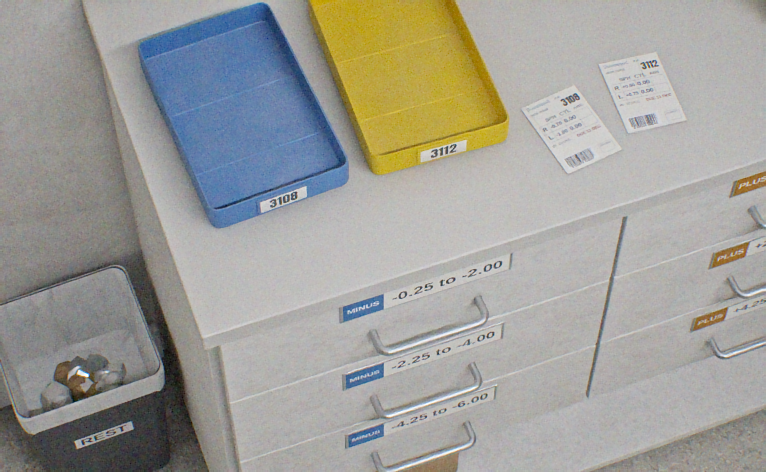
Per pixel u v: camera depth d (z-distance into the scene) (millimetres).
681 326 2341
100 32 2110
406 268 1932
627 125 2034
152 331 2832
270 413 2118
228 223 1950
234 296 1912
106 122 2375
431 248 1945
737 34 2111
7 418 2849
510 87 2065
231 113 2037
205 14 2125
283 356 2013
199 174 1990
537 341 2219
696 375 2784
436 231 1957
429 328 2085
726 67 2083
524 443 2721
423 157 1986
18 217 2477
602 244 2069
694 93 2062
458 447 2318
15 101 2269
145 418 2618
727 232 2163
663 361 2415
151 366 2625
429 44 2092
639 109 2046
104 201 2521
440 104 2044
